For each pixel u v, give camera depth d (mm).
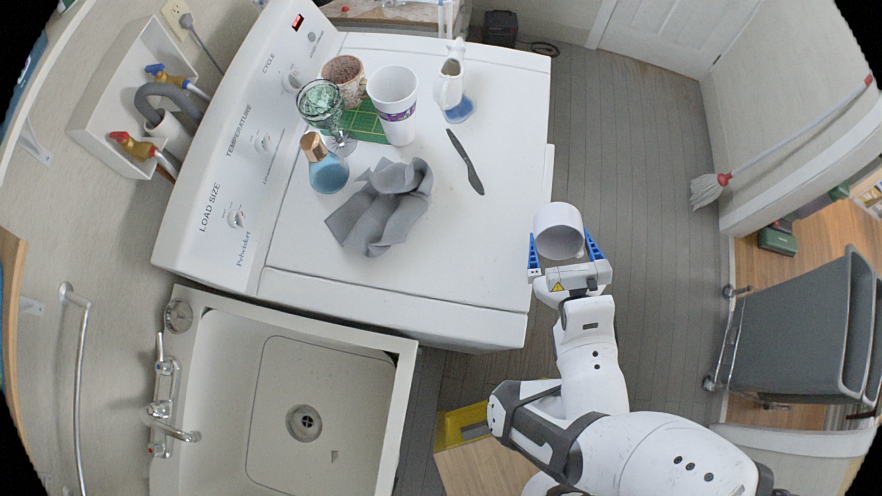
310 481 955
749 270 1680
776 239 1639
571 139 1843
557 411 507
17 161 283
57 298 431
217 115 640
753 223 1528
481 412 1381
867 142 675
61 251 436
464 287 717
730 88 1655
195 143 625
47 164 365
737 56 1549
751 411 1490
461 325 701
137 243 654
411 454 1473
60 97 353
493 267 727
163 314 769
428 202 727
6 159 165
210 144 623
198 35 676
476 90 829
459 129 801
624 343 1592
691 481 219
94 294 534
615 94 1929
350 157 783
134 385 660
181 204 593
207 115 641
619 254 1695
